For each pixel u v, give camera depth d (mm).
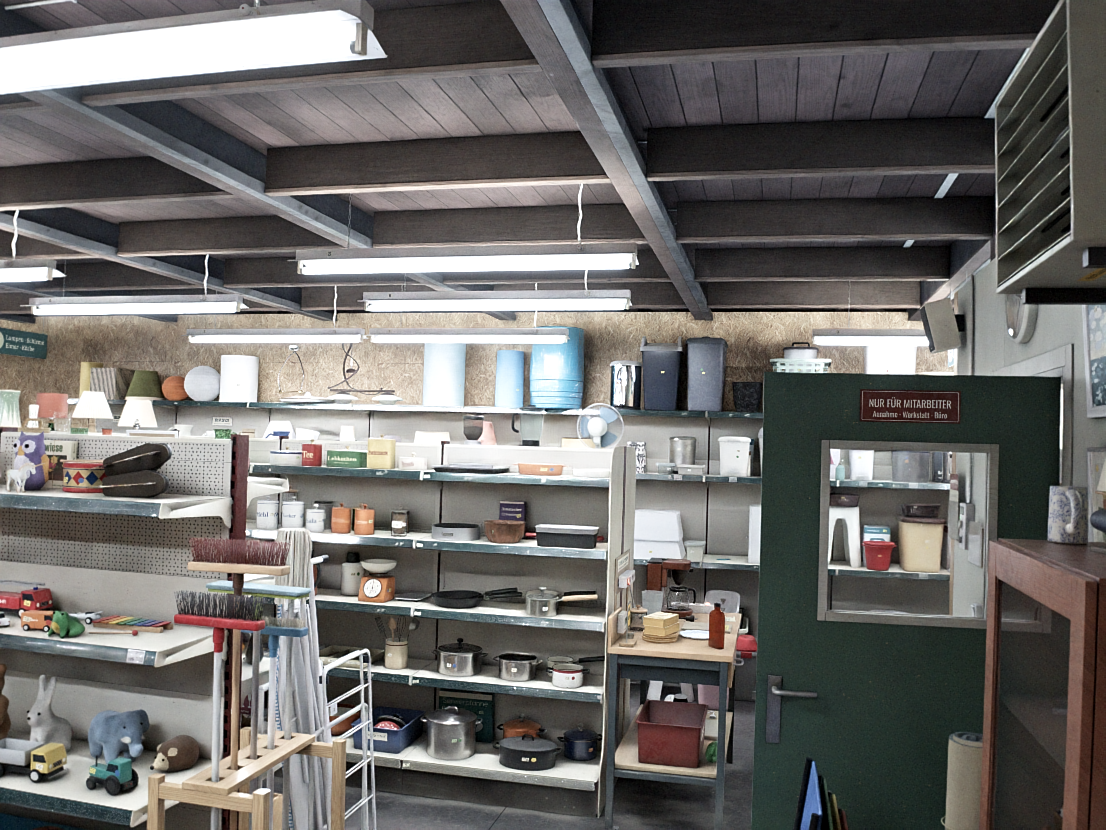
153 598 3214
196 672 3164
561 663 4787
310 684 3361
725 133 3663
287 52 1788
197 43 1858
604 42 2593
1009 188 1965
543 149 3830
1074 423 2662
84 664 3270
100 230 5563
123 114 3193
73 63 1960
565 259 3979
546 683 4726
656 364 7426
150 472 2960
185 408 8791
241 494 3193
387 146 3989
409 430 8264
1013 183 1964
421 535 5033
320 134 3922
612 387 7535
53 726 3093
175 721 3176
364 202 5053
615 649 4364
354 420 8388
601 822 4416
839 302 6893
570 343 7548
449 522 5162
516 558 5068
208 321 8874
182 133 3617
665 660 4317
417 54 2720
